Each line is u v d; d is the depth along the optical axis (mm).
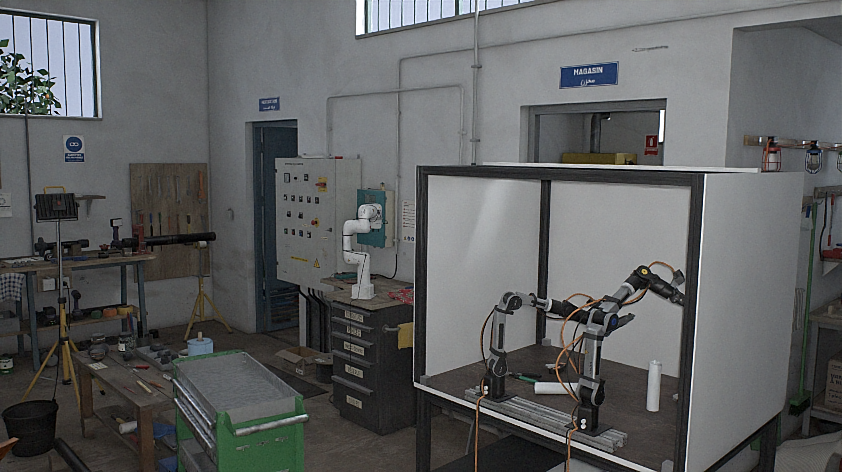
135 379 3556
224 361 3170
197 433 2665
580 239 3471
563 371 3210
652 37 3214
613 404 2783
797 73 3600
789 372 4005
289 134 6413
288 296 6613
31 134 5587
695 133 3095
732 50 2953
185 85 6490
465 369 3225
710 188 2024
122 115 6099
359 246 4992
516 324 3548
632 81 3309
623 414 2674
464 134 4163
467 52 4094
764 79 3259
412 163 4531
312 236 5015
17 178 5544
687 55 3094
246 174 6225
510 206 3416
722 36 2970
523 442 3492
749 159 3212
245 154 6198
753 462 3699
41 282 5156
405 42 4494
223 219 6608
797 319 3675
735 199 2174
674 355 3135
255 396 2787
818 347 4414
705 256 2045
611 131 6662
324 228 4893
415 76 4447
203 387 2883
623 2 3311
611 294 3360
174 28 6358
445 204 3078
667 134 3196
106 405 4521
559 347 3616
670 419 2625
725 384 2270
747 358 2399
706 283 2071
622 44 3333
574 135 6789
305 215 5064
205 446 2671
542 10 3668
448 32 4198
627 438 2443
